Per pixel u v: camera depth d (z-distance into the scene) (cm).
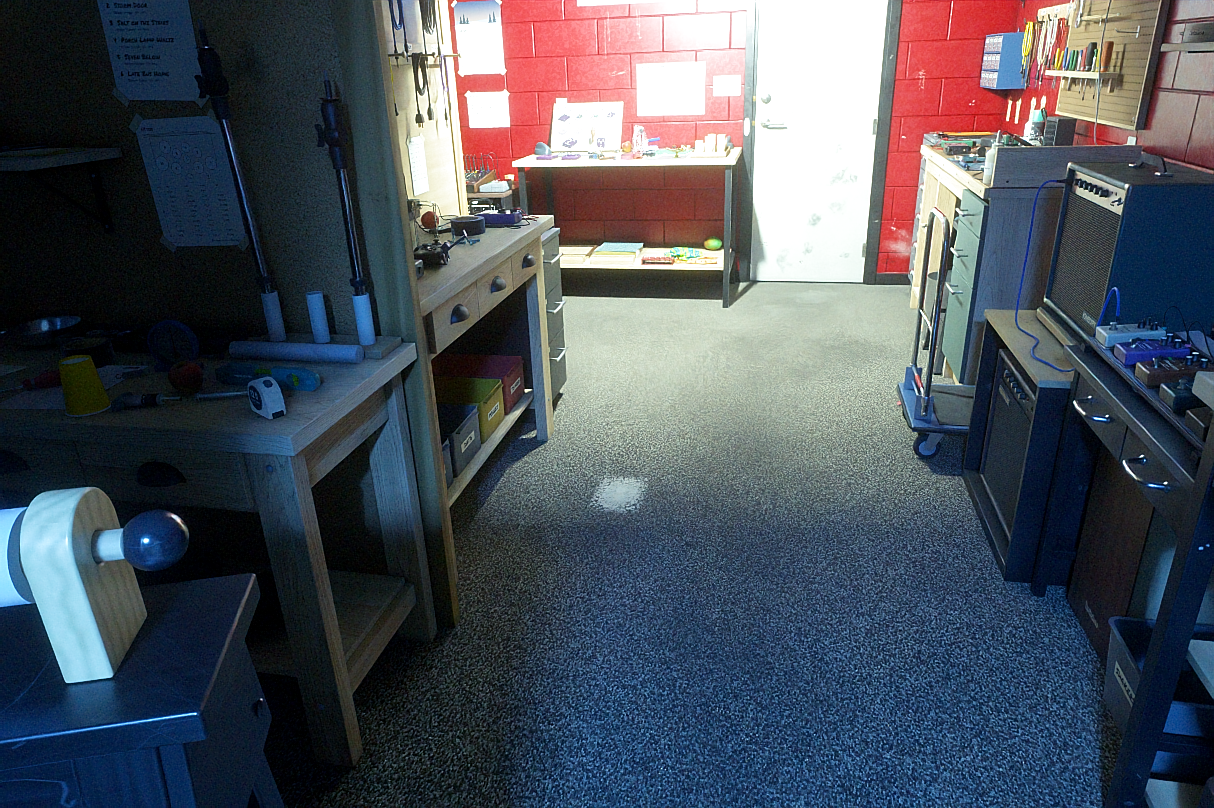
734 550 241.4
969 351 316.7
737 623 210.0
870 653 197.7
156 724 36.7
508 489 281.5
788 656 197.7
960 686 186.3
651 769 167.6
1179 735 156.2
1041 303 304.2
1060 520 206.2
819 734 174.6
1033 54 393.3
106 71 173.5
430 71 326.5
